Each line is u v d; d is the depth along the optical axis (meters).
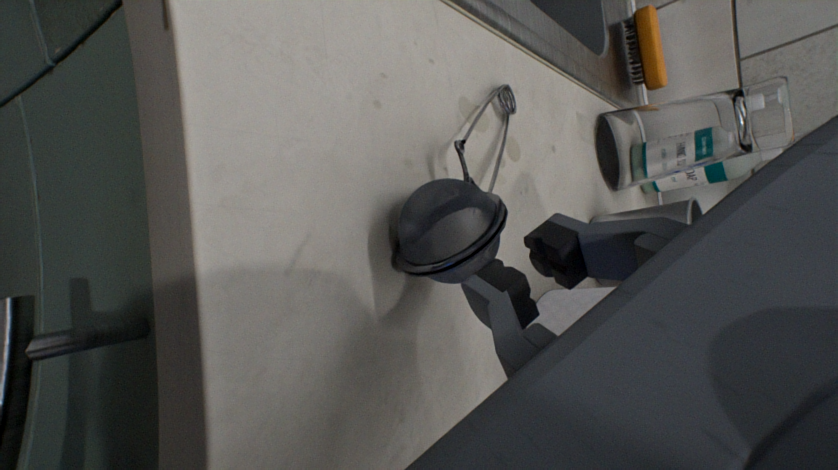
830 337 0.084
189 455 0.139
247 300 0.147
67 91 0.260
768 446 0.076
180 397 0.143
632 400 0.086
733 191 0.122
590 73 0.448
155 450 0.201
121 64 0.218
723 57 0.573
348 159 0.189
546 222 0.155
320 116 0.180
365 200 0.193
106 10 0.225
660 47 0.556
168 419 0.148
